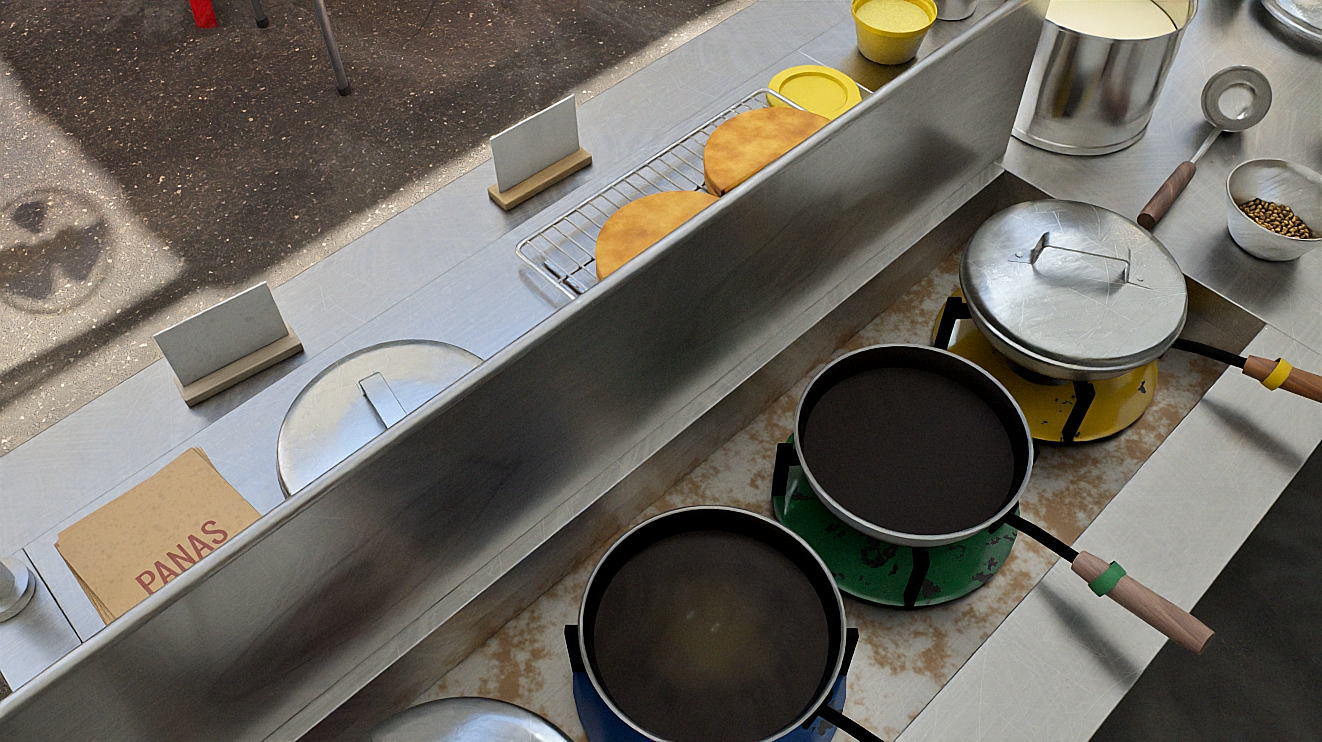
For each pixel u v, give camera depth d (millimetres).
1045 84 1091
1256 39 1268
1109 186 1110
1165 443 911
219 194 2383
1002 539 935
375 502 696
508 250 1067
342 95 2586
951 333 1044
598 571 822
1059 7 1138
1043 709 771
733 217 812
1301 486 1864
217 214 2343
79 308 2179
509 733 720
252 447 926
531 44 2705
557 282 1010
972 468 897
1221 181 1113
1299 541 1794
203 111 2569
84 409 998
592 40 2710
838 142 862
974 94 999
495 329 1004
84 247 2289
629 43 2699
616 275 745
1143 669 787
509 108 2548
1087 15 1128
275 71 2660
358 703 800
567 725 852
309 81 2631
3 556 902
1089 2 1143
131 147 2492
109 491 900
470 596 835
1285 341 978
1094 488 978
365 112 2550
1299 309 1002
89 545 835
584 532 907
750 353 978
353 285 1089
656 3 2807
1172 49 1059
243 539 622
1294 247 996
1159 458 902
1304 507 1835
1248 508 870
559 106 1130
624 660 799
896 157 957
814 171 862
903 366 964
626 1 2816
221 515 850
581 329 752
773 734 740
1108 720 1616
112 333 2135
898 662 879
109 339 2125
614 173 1134
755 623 815
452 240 1126
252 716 738
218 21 2804
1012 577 924
